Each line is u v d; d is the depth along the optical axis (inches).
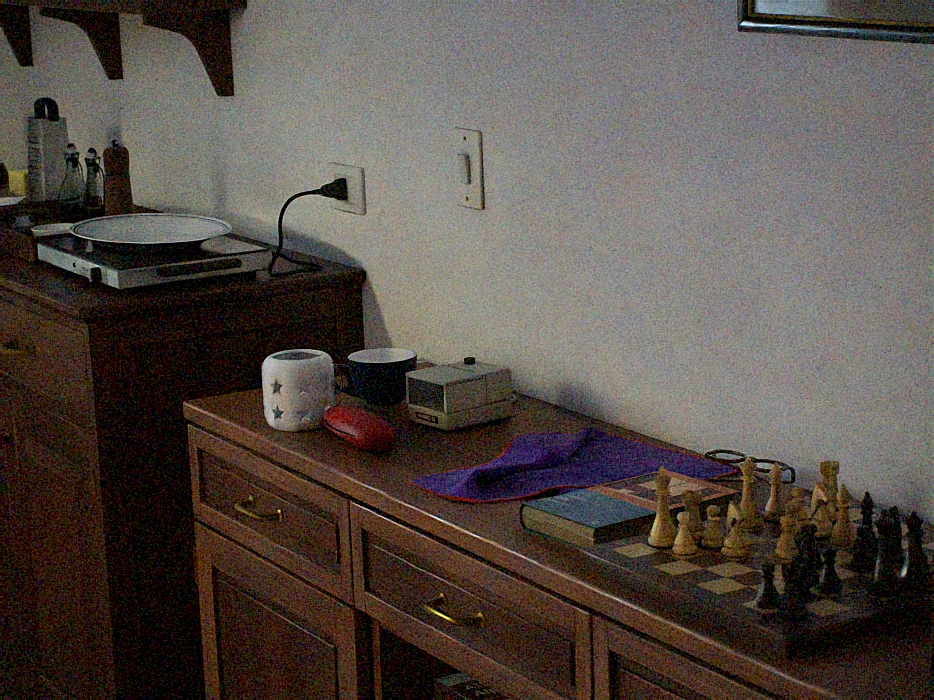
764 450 108.38
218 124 159.79
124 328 135.52
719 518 94.03
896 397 99.27
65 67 185.55
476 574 100.81
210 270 138.11
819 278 102.86
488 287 129.46
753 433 108.97
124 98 174.93
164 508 139.13
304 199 149.16
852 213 100.17
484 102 126.96
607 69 115.65
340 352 143.50
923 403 97.74
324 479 113.53
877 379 100.25
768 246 105.88
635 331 116.76
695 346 112.23
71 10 171.39
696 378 112.53
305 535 116.69
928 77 94.56
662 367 115.04
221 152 160.00
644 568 91.58
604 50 115.65
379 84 137.68
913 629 85.53
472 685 111.97
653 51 111.85
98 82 179.38
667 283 113.61
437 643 105.08
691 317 112.18
